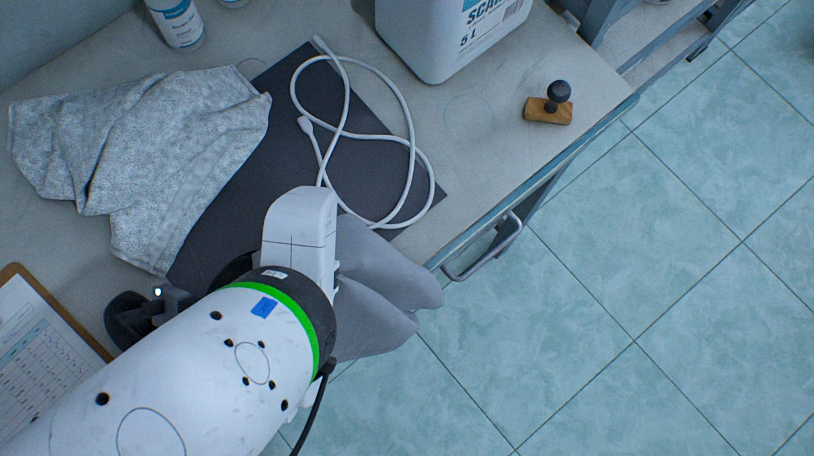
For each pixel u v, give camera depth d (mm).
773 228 1763
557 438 1601
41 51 871
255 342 426
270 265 576
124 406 384
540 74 907
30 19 820
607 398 1629
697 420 1620
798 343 1678
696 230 1756
